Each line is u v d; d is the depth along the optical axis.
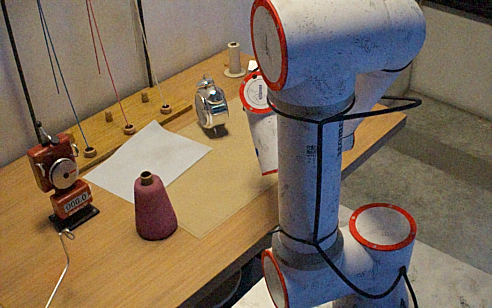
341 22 0.630
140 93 1.702
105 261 1.166
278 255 0.860
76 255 1.182
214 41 1.915
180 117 1.615
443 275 1.104
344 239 0.910
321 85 0.659
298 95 0.670
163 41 1.736
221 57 1.918
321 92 0.664
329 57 0.638
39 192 1.359
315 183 0.760
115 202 1.321
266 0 0.630
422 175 2.723
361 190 2.649
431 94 3.310
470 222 2.438
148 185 1.161
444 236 2.376
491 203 2.534
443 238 2.367
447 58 3.112
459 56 3.051
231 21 1.940
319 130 0.685
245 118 1.596
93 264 1.160
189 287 1.105
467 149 2.885
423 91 3.341
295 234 0.823
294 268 0.848
